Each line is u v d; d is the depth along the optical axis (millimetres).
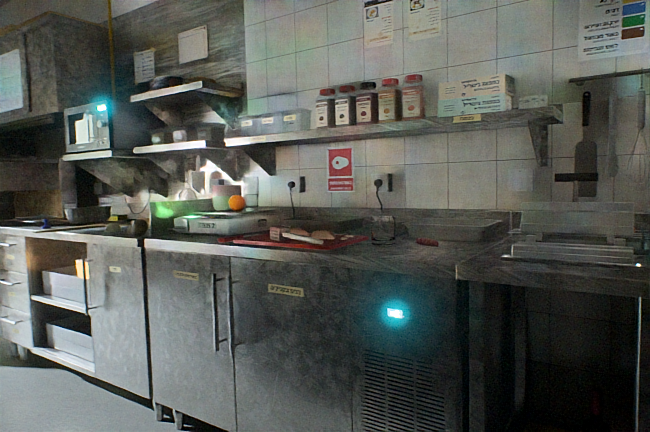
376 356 1545
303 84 2328
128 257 2097
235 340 1739
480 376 1250
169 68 2904
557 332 1747
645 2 1516
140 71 3062
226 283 1744
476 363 1253
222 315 1770
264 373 1666
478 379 1253
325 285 1483
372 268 1380
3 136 3795
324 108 2033
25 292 2724
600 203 1243
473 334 1252
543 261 1213
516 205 1796
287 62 2375
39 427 2156
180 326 1920
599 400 1248
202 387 1869
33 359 3012
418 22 1963
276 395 1641
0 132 3401
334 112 2050
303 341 1552
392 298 1350
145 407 2323
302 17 2301
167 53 2904
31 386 2603
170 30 2872
